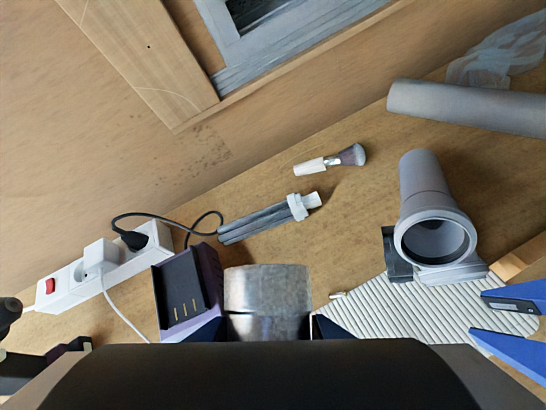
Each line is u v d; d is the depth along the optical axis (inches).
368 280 14.23
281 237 16.92
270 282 5.32
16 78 12.54
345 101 19.96
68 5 10.90
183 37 13.18
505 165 14.60
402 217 10.24
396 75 19.68
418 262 10.72
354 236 15.50
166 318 14.80
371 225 15.47
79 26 11.49
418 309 12.82
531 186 13.75
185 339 5.04
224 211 19.19
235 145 19.71
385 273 13.99
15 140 14.52
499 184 14.27
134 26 12.10
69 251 22.26
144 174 18.97
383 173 16.65
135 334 17.11
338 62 17.37
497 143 15.25
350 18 15.23
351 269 14.75
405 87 16.50
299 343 2.07
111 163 17.47
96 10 11.28
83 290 18.52
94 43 12.09
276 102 18.12
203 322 14.07
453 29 18.34
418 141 16.85
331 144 18.84
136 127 16.21
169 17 12.28
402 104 16.79
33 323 20.20
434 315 12.52
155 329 16.83
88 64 13.04
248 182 19.66
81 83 13.54
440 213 9.37
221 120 17.78
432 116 16.30
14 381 14.29
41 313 20.39
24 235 19.51
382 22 16.32
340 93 19.27
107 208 20.17
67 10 11.00
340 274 14.82
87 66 13.09
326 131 19.48
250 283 5.37
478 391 2.52
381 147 17.49
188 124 16.71
